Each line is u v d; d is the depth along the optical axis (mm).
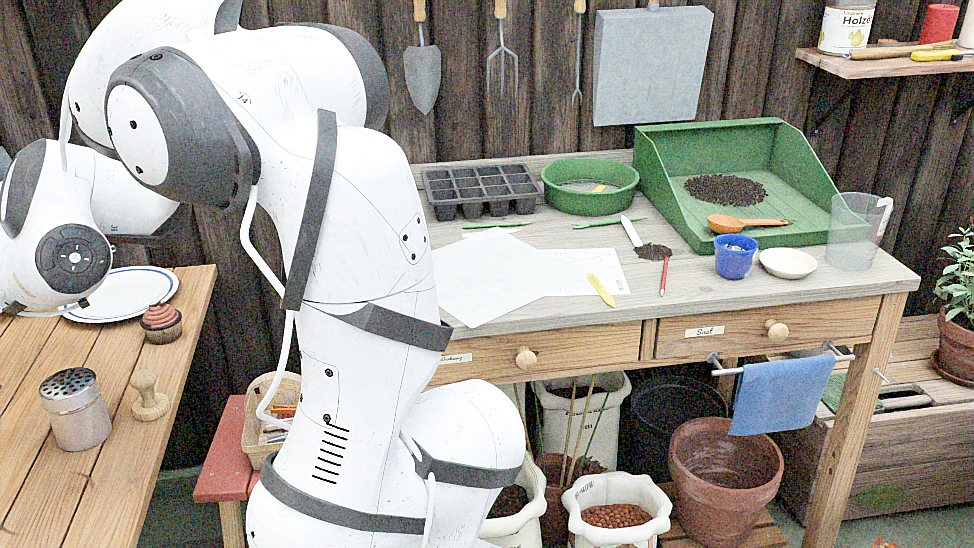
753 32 1644
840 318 1326
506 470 660
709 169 1709
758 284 1282
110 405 1116
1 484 978
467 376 1249
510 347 1236
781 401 1323
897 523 1849
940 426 1726
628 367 1301
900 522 1852
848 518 1828
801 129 1781
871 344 1368
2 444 1045
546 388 1929
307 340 557
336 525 566
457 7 1514
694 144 1673
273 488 570
